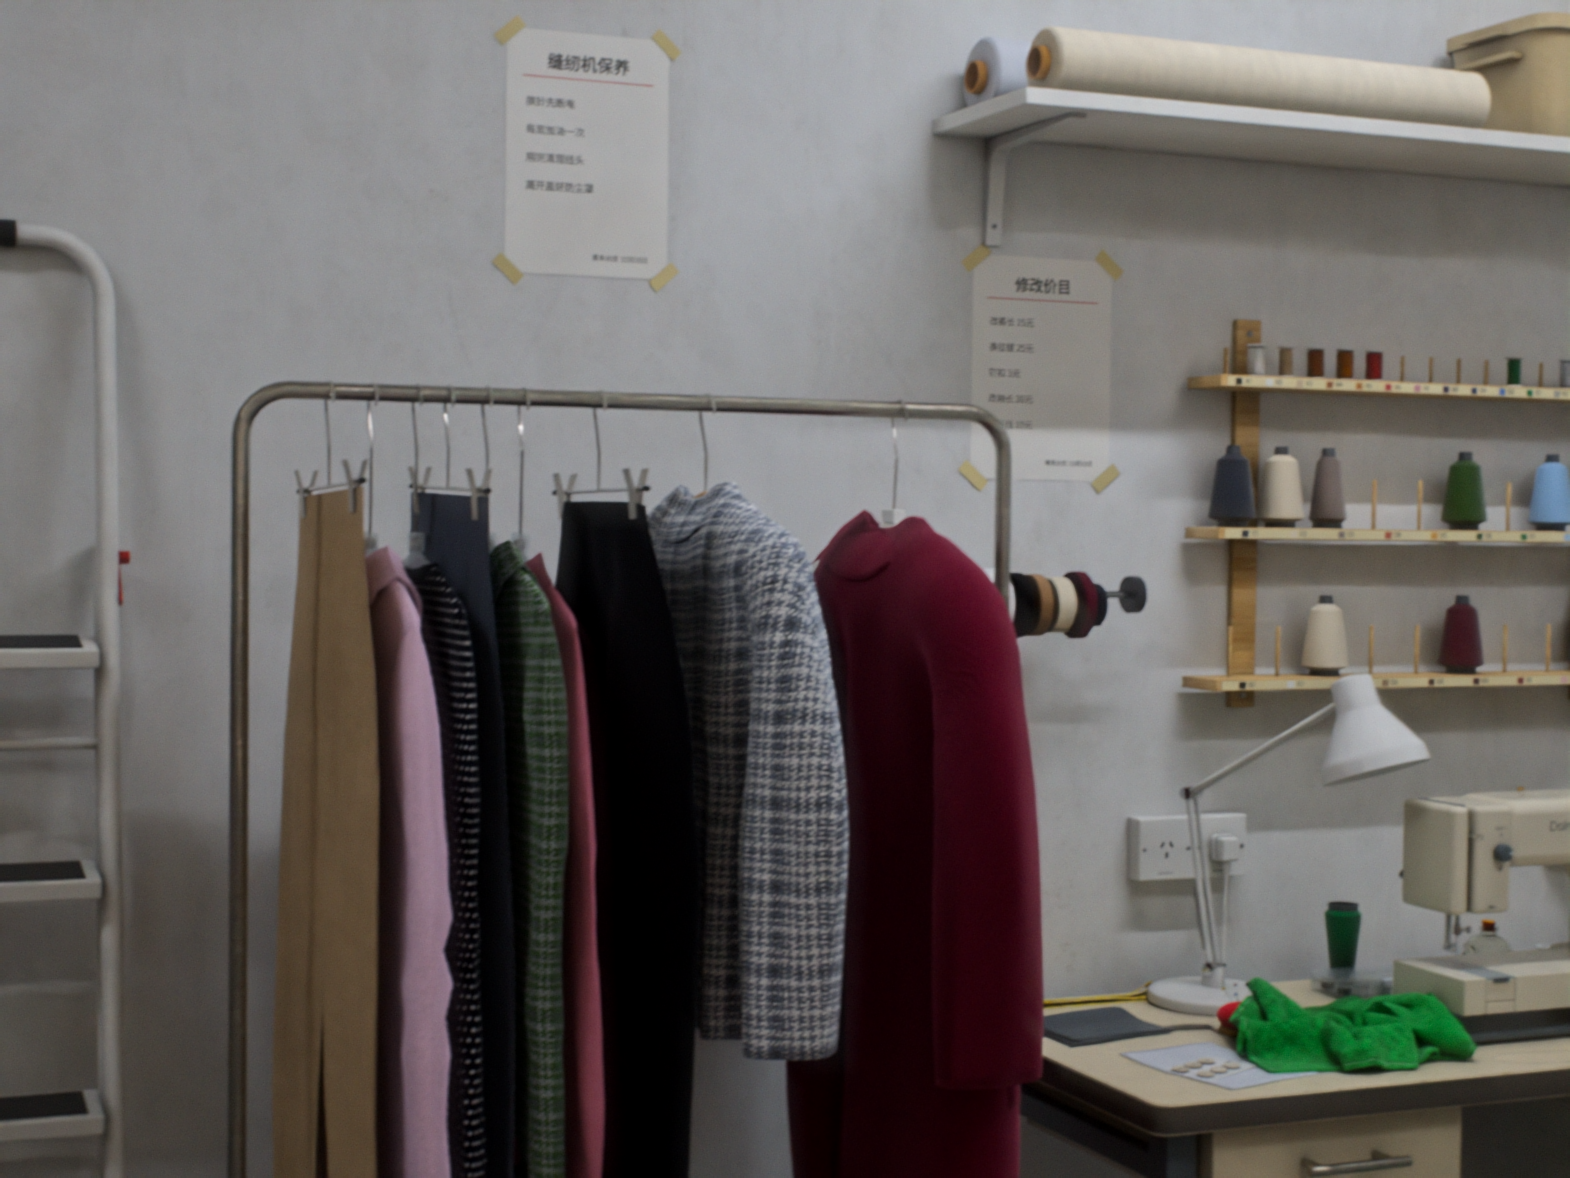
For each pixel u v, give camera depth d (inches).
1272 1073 106.32
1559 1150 121.68
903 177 120.38
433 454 111.48
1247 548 128.52
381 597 93.02
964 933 94.87
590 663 102.59
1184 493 127.42
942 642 97.03
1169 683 127.46
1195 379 125.92
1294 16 129.09
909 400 120.93
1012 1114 99.17
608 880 96.71
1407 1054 107.89
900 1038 101.83
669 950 92.67
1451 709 134.72
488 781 91.20
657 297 115.51
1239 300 128.35
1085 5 124.09
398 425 110.79
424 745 88.07
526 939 91.26
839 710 107.98
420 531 101.87
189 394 107.06
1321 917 131.77
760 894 93.23
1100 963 126.39
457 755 89.37
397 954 89.61
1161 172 126.20
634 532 95.59
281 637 109.03
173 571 107.05
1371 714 114.86
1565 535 132.62
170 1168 107.90
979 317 122.29
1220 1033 114.98
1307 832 131.21
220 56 107.08
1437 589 134.06
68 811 105.64
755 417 117.70
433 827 87.50
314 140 108.84
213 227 107.22
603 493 114.78
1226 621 128.72
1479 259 134.41
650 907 93.46
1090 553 125.31
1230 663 126.25
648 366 115.45
